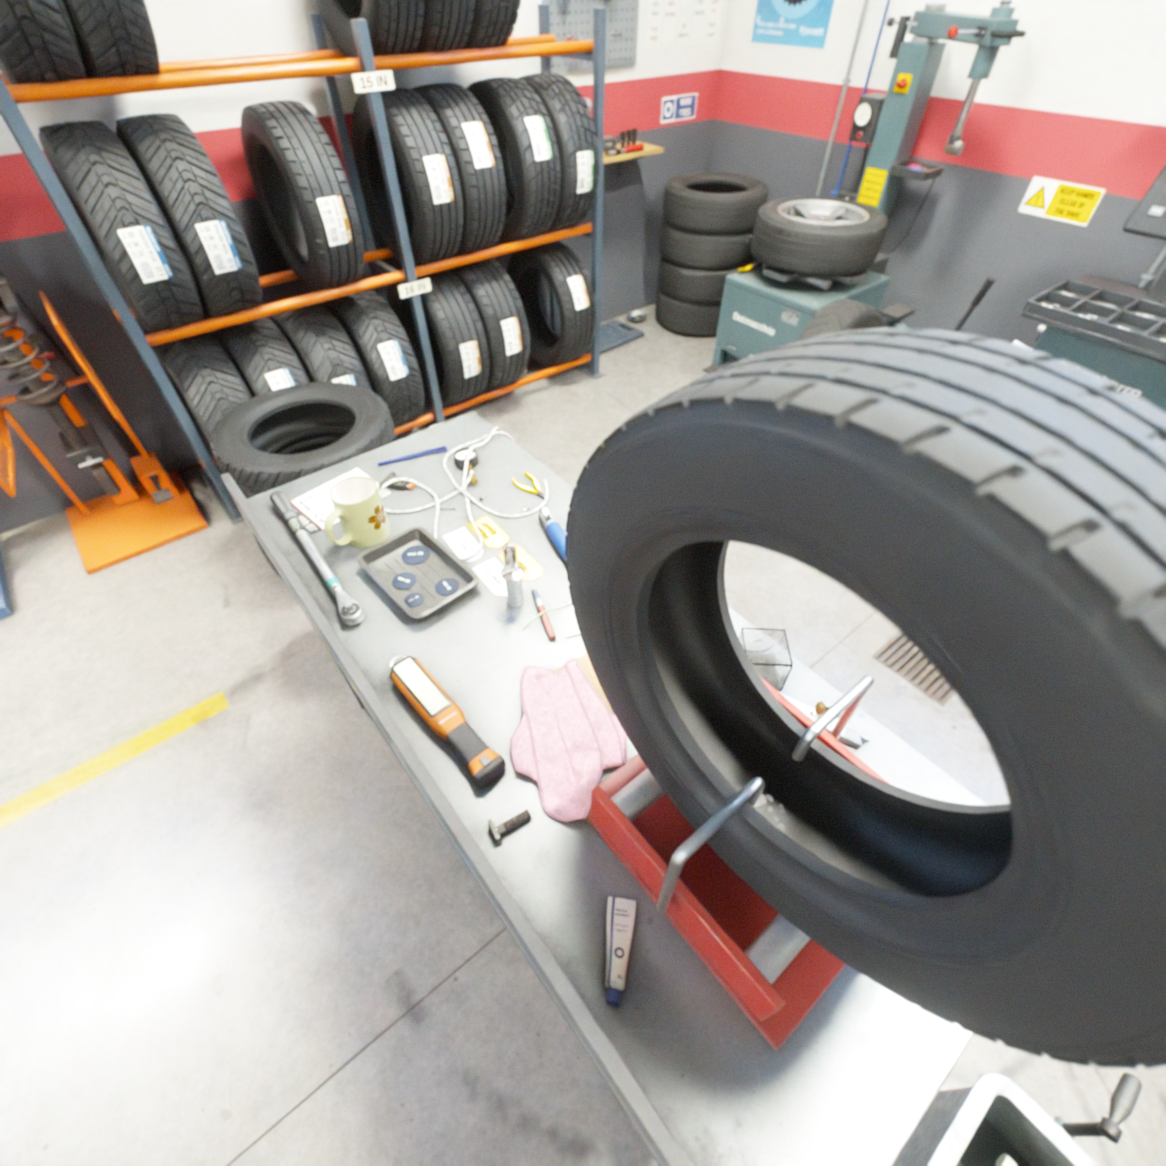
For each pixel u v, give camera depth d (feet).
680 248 11.912
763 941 2.255
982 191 9.473
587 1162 4.116
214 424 7.671
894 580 1.133
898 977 1.774
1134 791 0.957
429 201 7.740
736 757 2.754
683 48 11.065
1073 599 0.918
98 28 5.299
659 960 2.468
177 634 7.347
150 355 7.029
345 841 5.618
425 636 3.652
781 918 2.313
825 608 7.626
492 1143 4.183
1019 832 1.260
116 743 6.325
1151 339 6.387
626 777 2.979
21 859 5.509
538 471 4.829
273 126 6.704
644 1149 4.161
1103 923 1.122
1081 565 0.902
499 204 8.401
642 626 2.207
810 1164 2.050
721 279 12.108
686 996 2.382
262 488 6.585
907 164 9.786
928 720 6.502
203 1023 4.657
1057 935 1.232
